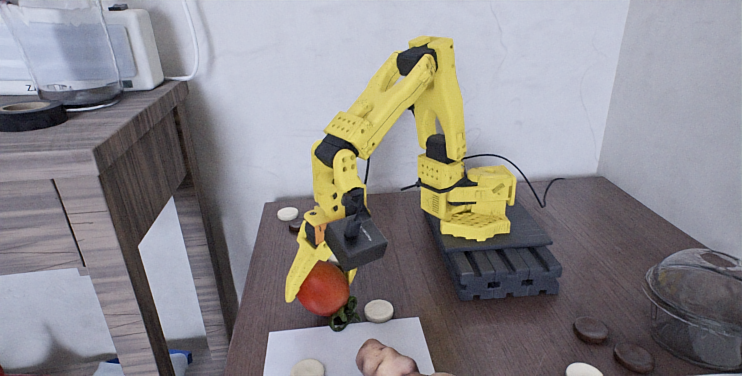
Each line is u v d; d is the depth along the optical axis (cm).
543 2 76.5
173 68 74.9
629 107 79.8
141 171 57.8
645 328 49.6
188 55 74.3
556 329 49.8
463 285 54.6
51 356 96.1
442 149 54.5
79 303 91.6
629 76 79.2
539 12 77.1
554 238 66.4
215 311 87.6
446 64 48.7
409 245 65.9
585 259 61.4
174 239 87.8
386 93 46.4
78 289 90.2
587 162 90.0
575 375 43.3
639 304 53.0
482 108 83.1
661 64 71.8
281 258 64.2
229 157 82.1
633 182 80.2
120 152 48.6
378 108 45.7
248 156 82.4
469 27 77.0
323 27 74.6
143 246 87.8
